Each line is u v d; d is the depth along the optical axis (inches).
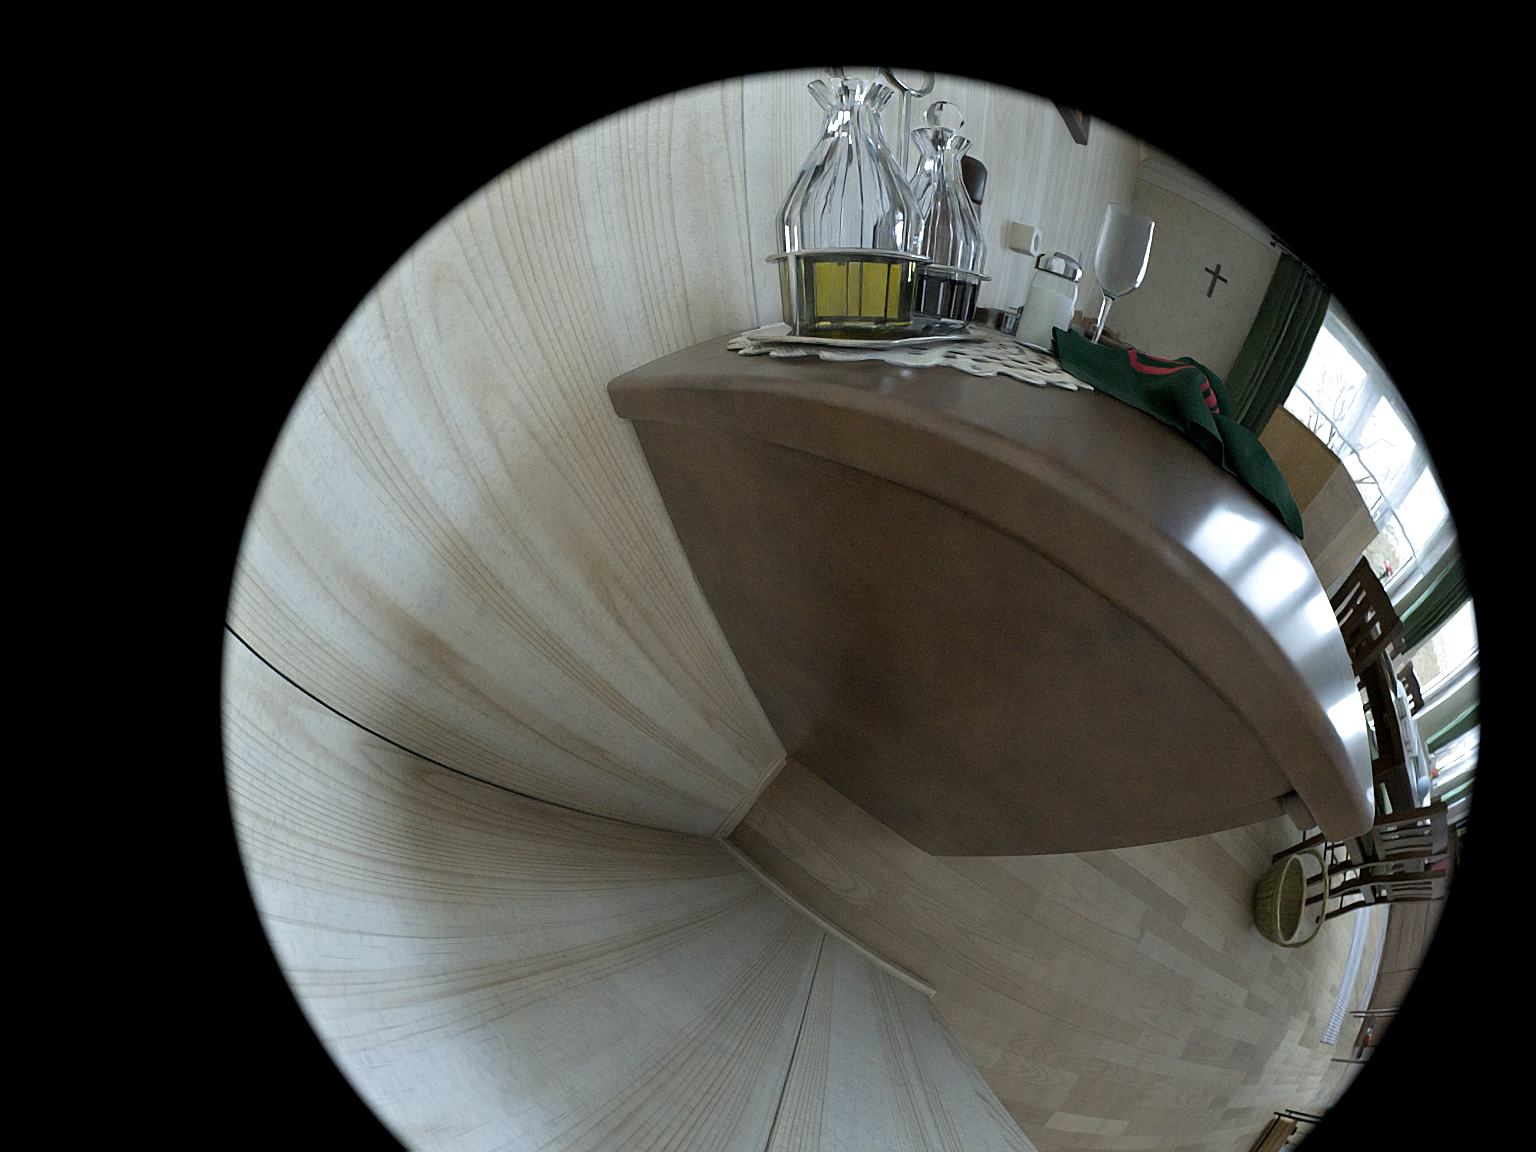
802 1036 8.91
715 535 8.15
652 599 11.10
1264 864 26.56
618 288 3.09
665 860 16.40
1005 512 3.10
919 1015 17.36
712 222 2.75
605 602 9.38
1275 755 2.21
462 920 3.23
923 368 3.55
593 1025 3.98
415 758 4.64
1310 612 2.16
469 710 6.29
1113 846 7.47
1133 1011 21.77
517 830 7.51
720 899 17.30
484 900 4.25
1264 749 2.59
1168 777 4.43
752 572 8.56
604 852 11.65
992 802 10.36
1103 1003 23.02
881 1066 9.08
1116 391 4.72
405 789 3.71
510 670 7.24
